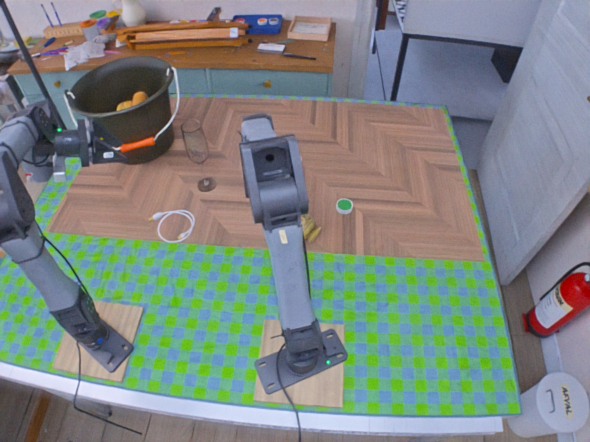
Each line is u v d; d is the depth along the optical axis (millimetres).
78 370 736
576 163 1266
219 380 742
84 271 901
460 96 2493
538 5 1673
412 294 861
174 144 1192
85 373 733
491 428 670
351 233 968
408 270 901
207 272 902
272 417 700
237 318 828
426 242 948
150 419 1455
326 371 745
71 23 1732
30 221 542
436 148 1173
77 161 1157
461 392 717
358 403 712
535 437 1369
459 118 2705
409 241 950
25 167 2197
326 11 1687
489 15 1765
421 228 976
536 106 1605
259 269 907
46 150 738
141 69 1122
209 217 1003
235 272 902
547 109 1517
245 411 706
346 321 822
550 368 1518
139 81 1152
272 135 613
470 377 735
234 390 730
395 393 722
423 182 1079
